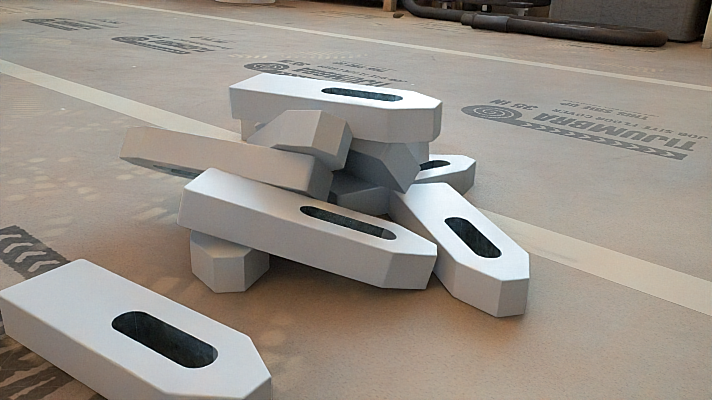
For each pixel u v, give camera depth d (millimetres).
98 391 279
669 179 602
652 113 877
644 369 314
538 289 387
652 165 643
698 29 1781
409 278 371
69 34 1422
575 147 696
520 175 596
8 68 1005
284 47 1359
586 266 419
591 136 744
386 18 2128
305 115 390
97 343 276
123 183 534
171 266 397
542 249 442
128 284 325
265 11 2201
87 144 635
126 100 825
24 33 1408
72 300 308
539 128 771
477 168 611
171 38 1426
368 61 1220
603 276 407
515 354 322
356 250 359
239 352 273
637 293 388
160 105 807
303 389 289
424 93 947
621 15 1831
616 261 428
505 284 346
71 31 1473
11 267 388
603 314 362
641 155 676
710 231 485
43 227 444
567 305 371
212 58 1180
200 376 257
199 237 383
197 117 756
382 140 418
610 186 576
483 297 357
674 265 426
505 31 1833
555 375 307
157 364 263
